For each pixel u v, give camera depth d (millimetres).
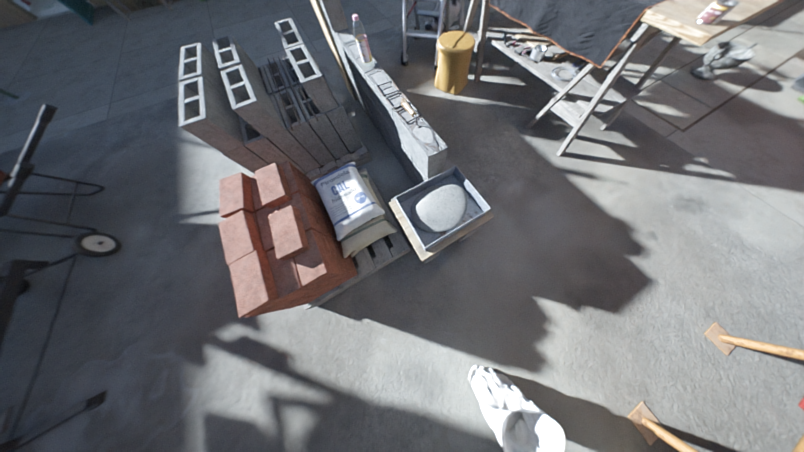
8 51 2465
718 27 735
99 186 1465
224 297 1148
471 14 1627
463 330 1047
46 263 1146
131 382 986
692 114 1689
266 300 652
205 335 1067
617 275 1147
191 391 965
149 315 1117
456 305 1100
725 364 959
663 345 997
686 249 1202
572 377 952
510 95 1863
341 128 1236
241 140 1009
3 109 1962
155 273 1219
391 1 2814
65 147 1711
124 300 1155
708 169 1448
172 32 2574
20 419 935
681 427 868
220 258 1250
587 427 875
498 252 1222
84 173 1579
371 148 1619
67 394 972
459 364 985
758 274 1130
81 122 1848
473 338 1031
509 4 1265
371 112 1528
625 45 2171
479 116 1750
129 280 1204
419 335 1042
